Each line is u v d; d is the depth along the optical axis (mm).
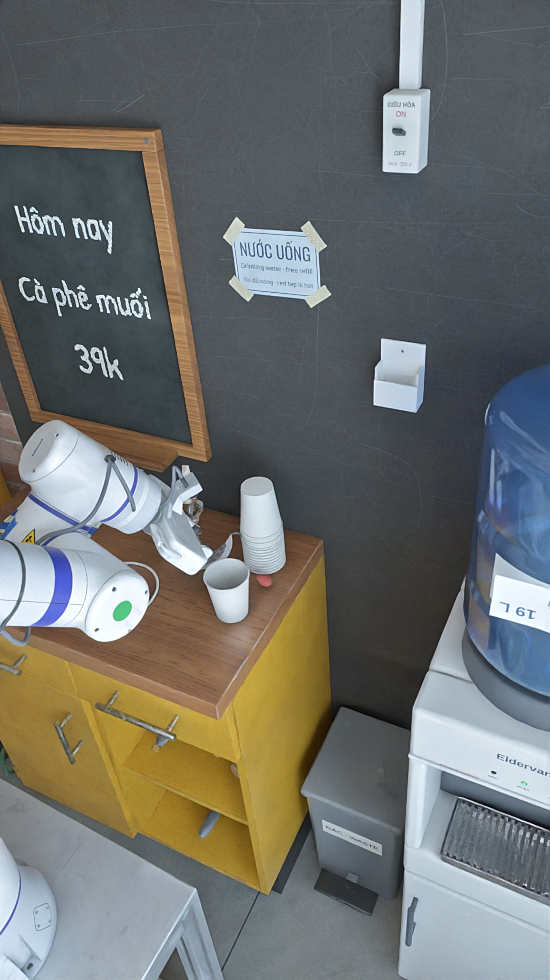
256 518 1306
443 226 994
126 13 1018
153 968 997
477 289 1023
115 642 1274
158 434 1473
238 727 1258
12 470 1809
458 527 1284
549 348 1026
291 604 1364
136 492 1078
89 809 1774
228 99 1024
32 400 1574
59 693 1456
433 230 1003
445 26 858
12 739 1730
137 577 946
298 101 983
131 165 1141
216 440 1427
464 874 1189
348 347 1171
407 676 1585
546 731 955
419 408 1178
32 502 1023
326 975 1594
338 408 1250
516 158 906
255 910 1710
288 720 1498
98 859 1107
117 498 1058
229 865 1680
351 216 1043
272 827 1557
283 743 1501
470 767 1013
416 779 1089
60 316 1403
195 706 1184
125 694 1328
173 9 986
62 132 1150
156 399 1417
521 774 971
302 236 1093
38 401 1583
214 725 1246
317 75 953
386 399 1153
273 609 1309
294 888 1743
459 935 1319
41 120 1181
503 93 872
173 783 1567
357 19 895
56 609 871
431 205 984
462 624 1108
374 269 1074
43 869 1101
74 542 982
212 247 1176
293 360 1234
